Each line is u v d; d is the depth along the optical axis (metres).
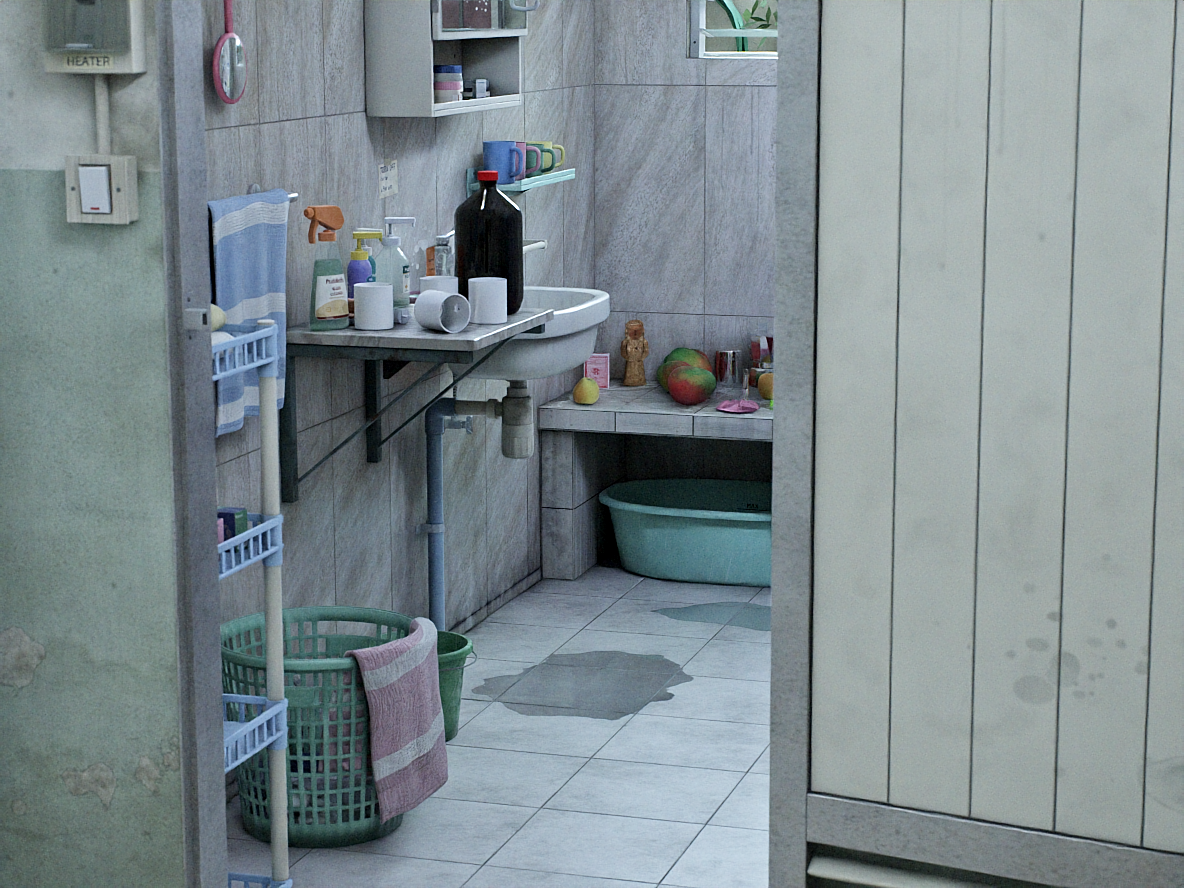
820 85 2.789
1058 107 2.657
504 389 5.896
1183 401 2.641
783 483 2.883
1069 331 2.692
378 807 4.317
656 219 6.478
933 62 2.718
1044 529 2.741
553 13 6.108
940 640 2.825
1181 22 2.578
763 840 4.306
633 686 5.266
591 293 5.388
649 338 6.541
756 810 4.464
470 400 5.670
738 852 4.246
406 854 4.240
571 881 4.108
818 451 2.862
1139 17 2.599
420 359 4.544
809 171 2.804
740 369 6.427
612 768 4.708
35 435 3.230
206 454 3.267
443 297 4.568
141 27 3.068
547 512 6.198
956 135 2.718
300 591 4.790
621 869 4.164
